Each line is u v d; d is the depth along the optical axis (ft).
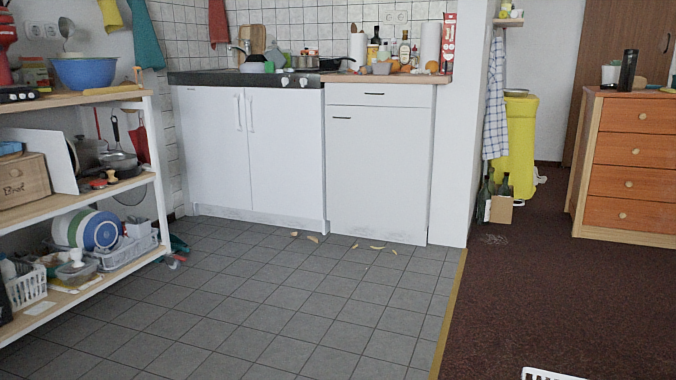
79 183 5.904
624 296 6.163
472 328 5.480
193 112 8.485
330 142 7.657
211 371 4.776
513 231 8.400
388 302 6.061
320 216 8.119
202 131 8.536
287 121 7.806
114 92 5.650
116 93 5.615
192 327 5.543
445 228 7.723
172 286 6.518
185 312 5.864
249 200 8.600
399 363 4.876
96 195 5.537
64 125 6.604
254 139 8.160
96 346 5.197
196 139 8.643
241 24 9.801
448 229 7.708
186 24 8.814
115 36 7.281
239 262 7.246
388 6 8.563
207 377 4.688
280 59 8.122
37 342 5.278
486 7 6.517
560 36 11.965
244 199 8.637
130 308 5.965
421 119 6.972
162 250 6.742
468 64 6.826
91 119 7.021
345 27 8.983
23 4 5.882
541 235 8.210
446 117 7.175
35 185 5.166
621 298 6.114
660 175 7.360
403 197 7.458
